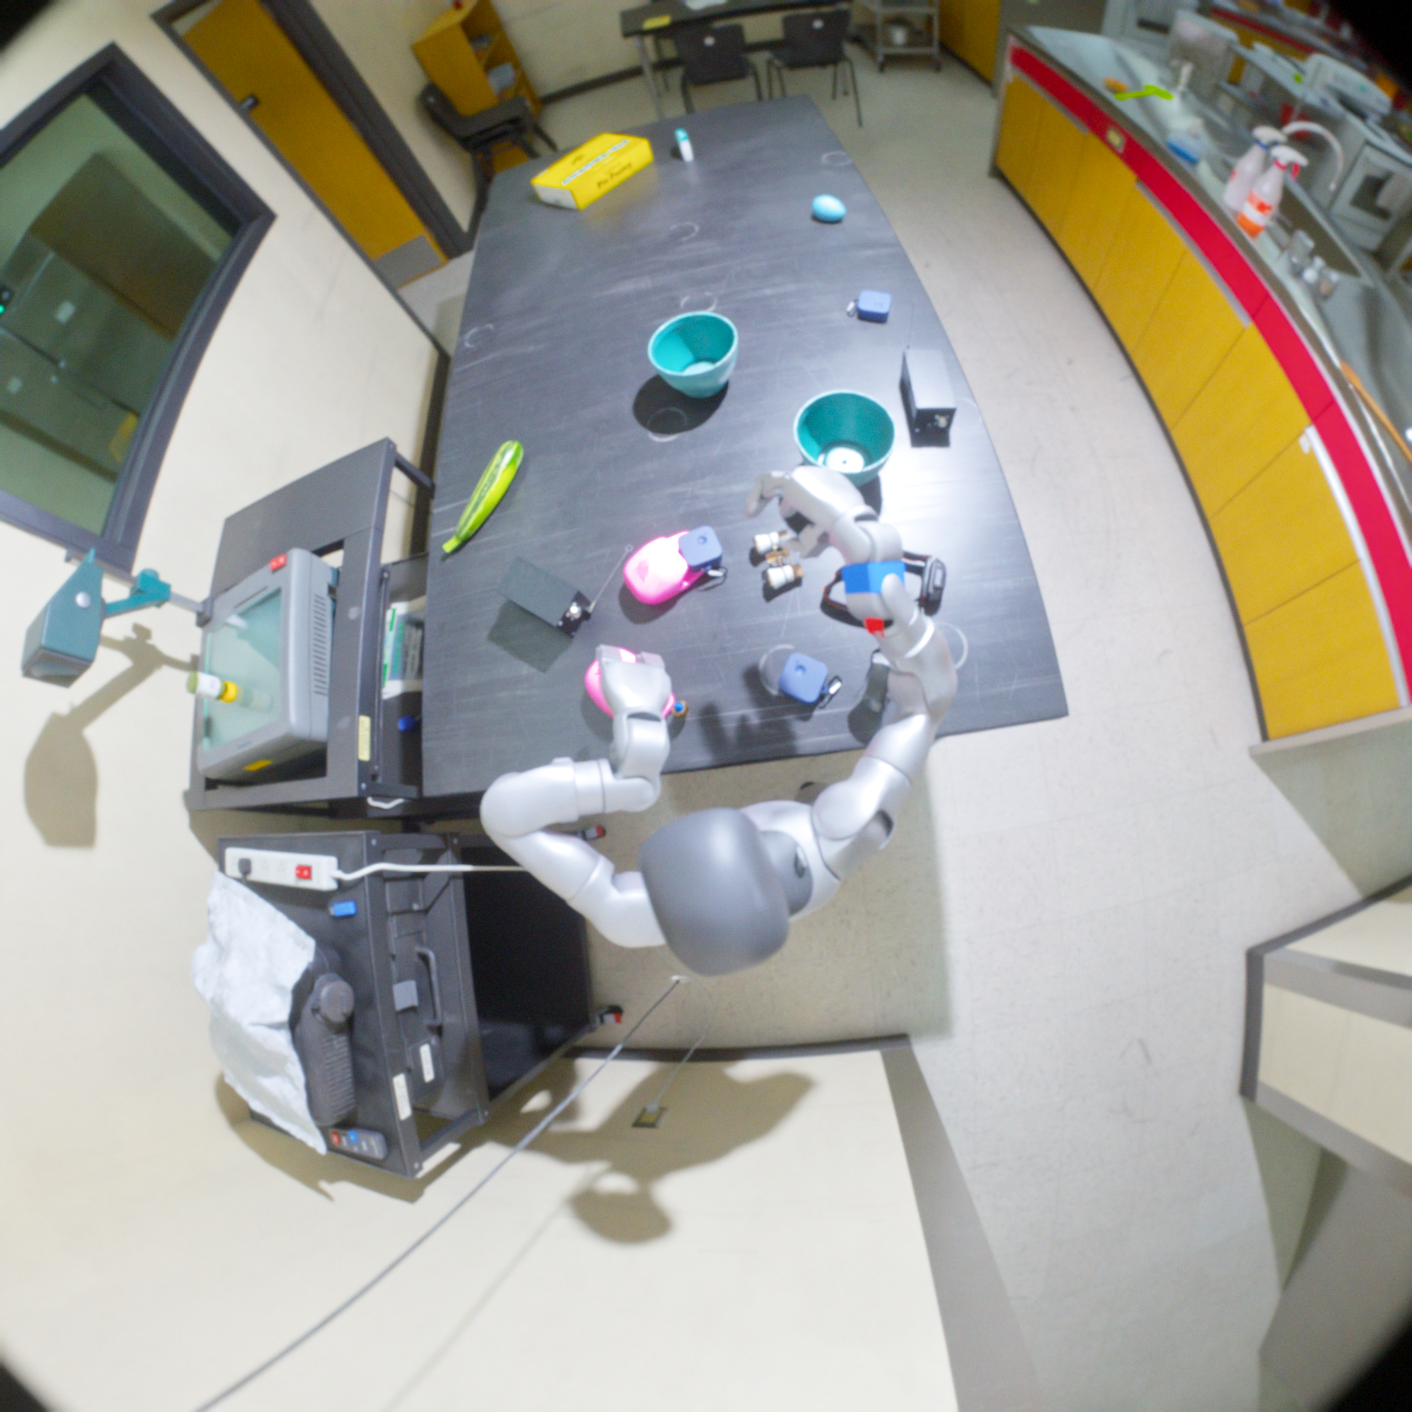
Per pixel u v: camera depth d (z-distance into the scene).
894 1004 1.521
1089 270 1.634
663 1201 0.822
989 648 0.808
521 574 0.924
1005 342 1.835
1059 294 1.823
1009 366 1.813
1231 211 0.805
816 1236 0.673
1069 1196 1.228
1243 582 1.322
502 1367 0.403
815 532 0.625
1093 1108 1.289
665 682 0.707
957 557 0.844
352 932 0.808
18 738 0.639
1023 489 1.720
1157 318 1.360
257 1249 0.521
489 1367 0.400
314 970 0.716
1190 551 1.537
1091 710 1.546
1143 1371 0.867
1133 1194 1.162
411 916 0.994
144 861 0.906
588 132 2.792
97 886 0.773
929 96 2.269
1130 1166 1.196
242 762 0.918
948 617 0.831
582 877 0.609
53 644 0.503
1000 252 1.922
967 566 0.838
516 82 2.533
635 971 1.708
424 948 0.984
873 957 1.564
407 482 2.111
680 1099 1.271
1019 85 1.384
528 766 0.935
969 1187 1.326
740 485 0.949
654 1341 0.469
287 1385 0.276
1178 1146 1.161
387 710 1.480
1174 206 1.011
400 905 0.972
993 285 1.896
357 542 0.999
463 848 1.725
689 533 0.910
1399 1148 0.418
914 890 1.577
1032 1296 1.146
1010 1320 0.392
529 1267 0.623
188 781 1.067
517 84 2.772
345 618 0.967
